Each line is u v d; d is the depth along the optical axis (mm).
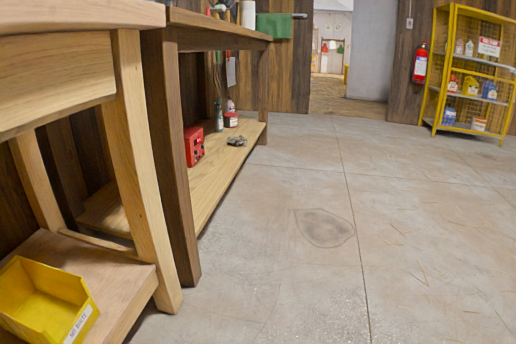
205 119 2201
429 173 1717
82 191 1031
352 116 3205
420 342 632
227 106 2045
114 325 487
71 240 725
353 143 2267
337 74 9071
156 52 554
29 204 758
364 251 1043
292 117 3057
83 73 371
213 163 1382
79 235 773
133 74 488
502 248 947
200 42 766
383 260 985
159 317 757
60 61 320
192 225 822
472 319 661
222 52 2610
